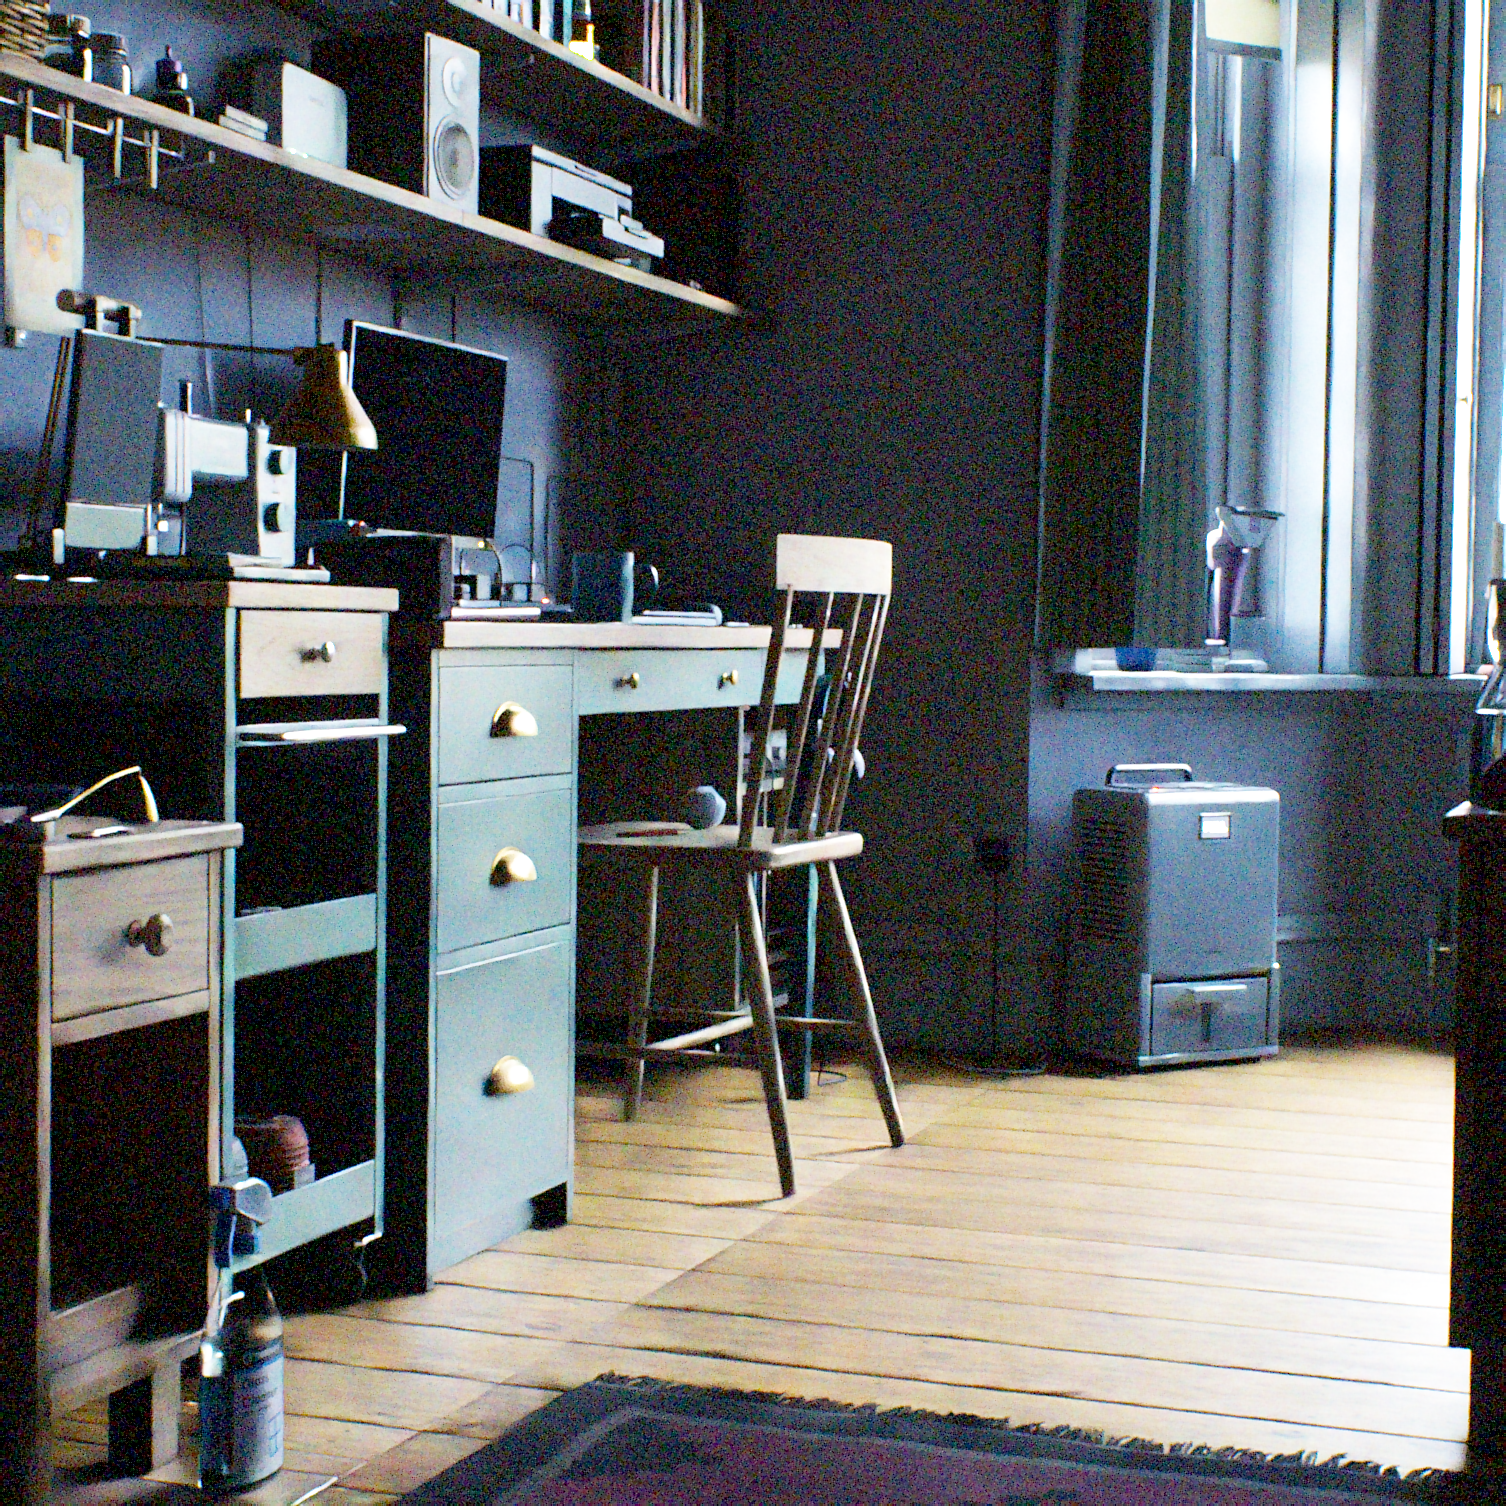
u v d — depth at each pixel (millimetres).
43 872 2069
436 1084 2962
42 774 3101
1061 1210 3421
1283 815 4988
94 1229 2376
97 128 2945
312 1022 2990
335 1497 2254
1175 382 4717
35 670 2653
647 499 4921
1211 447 5113
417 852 2937
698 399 4879
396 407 3770
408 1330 2792
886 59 4733
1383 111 4934
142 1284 2313
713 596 4883
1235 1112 4151
